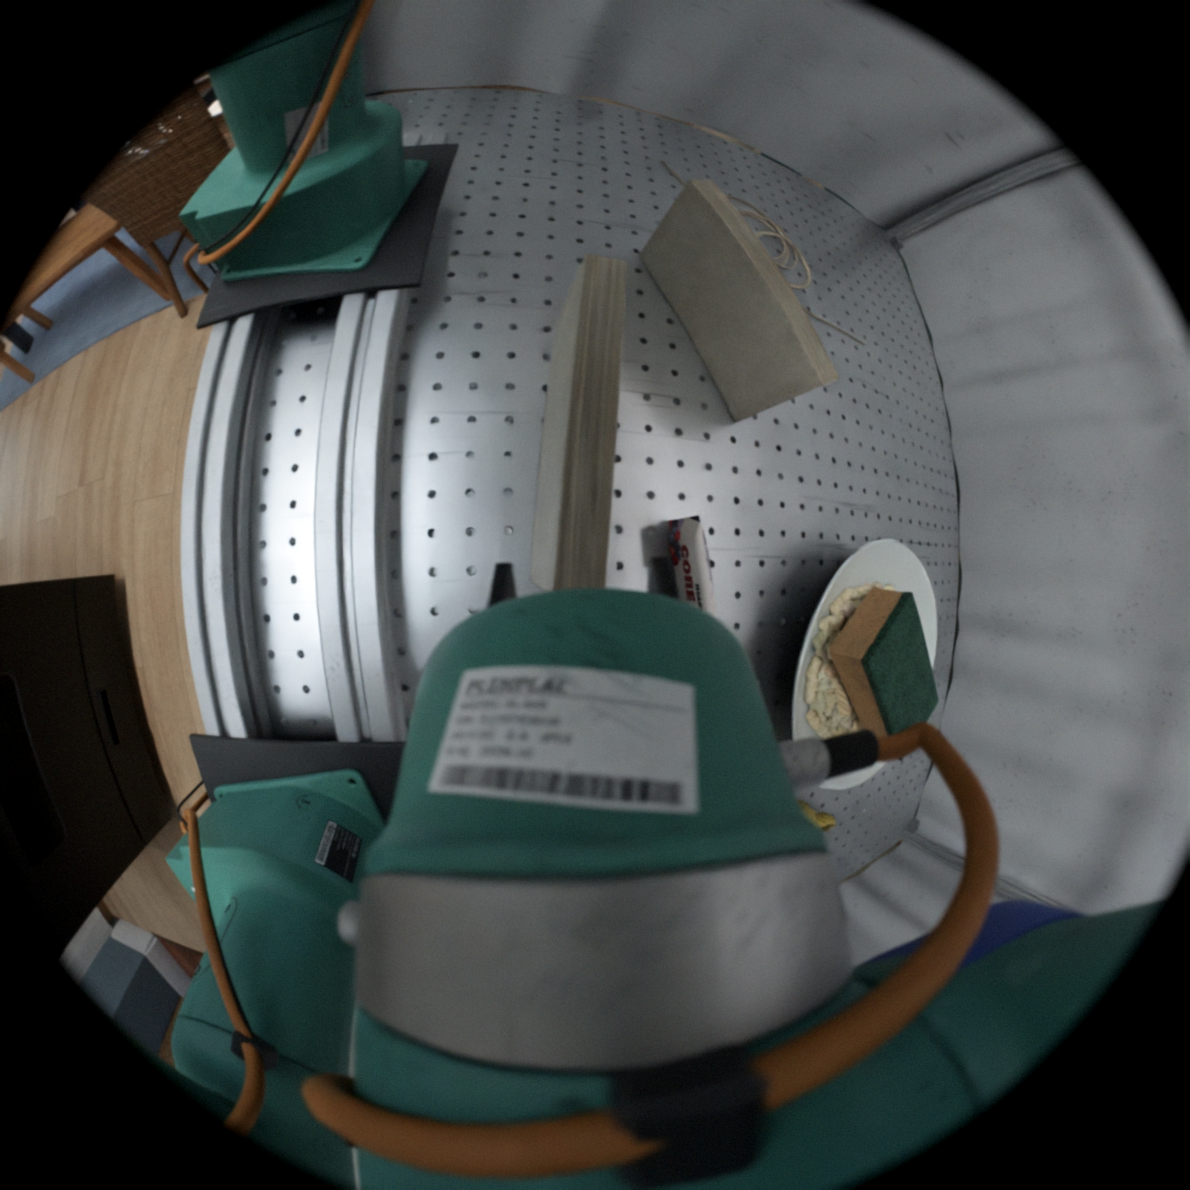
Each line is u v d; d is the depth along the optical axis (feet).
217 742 0.576
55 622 1.031
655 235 0.792
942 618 1.438
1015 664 1.154
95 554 1.822
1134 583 0.530
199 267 1.791
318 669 0.779
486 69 0.551
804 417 1.096
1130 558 0.540
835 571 1.171
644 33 0.394
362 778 0.673
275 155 0.231
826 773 0.228
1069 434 0.756
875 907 1.200
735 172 0.974
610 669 0.208
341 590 0.683
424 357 0.787
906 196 0.926
